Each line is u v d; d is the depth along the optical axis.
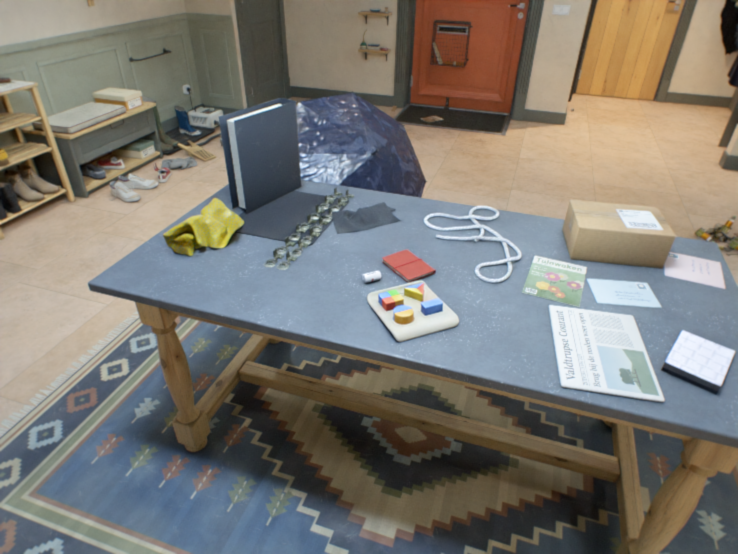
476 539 1.576
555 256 1.512
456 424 1.794
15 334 2.361
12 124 3.059
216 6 4.611
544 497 1.698
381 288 1.361
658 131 5.053
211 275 1.402
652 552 1.335
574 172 4.120
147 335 2.359
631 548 1.386
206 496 1.684
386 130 3.158
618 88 6.076
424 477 1.755
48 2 3.443
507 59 5.183
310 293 1.337
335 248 1.533
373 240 1.577
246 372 1.995
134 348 2.284
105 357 2.233
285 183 1.820
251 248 1.527
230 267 1.437
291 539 1.568
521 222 1.692
